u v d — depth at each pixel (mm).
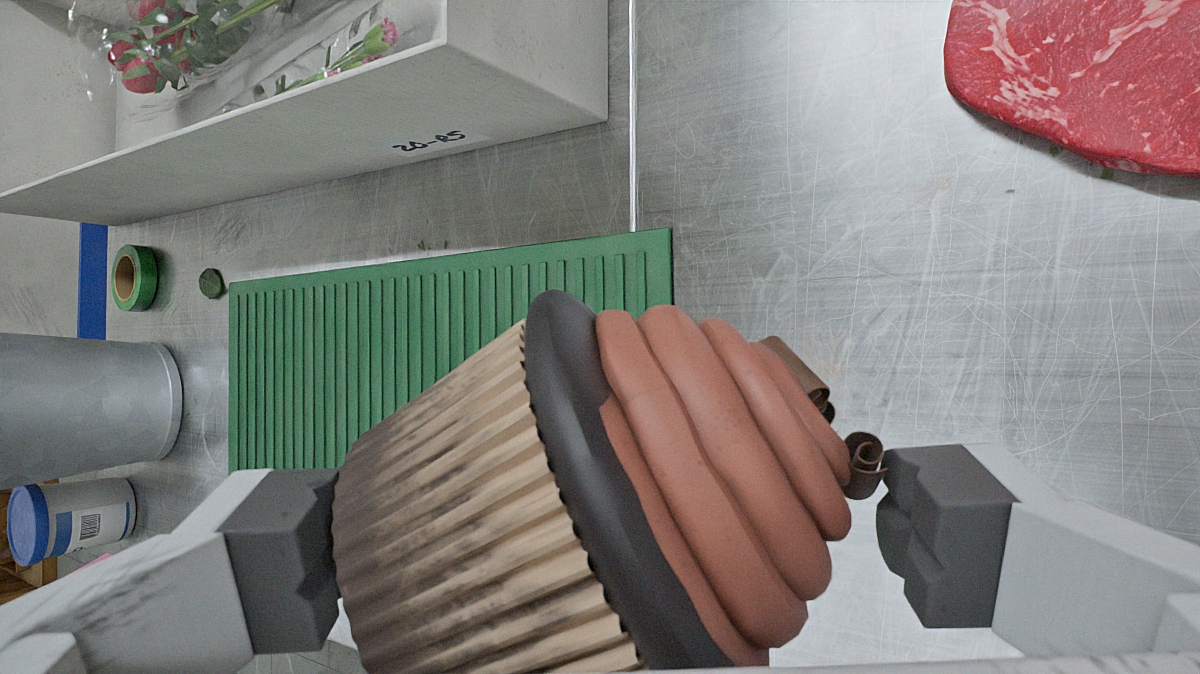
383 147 521
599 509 69
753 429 79
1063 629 76
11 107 782
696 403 79
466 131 482
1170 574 66
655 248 436
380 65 369
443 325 539
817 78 386
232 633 81
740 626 79
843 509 85
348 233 613
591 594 71
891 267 362
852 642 369
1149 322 302
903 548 92
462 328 524
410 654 76
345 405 601
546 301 89
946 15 350
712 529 74
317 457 625
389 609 77
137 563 73
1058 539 75
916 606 87
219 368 729
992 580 82
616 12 461
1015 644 82
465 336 526
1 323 1687
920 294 354
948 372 346
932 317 351
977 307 340
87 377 696
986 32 324
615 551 68
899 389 359
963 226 344
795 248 391
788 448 81
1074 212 318
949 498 81
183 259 776
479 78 387
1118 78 296
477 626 75
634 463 74
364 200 602
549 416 74
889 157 364
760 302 401
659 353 85
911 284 357
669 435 76
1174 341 298
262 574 81
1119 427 307
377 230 591
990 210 337
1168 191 300
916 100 357
